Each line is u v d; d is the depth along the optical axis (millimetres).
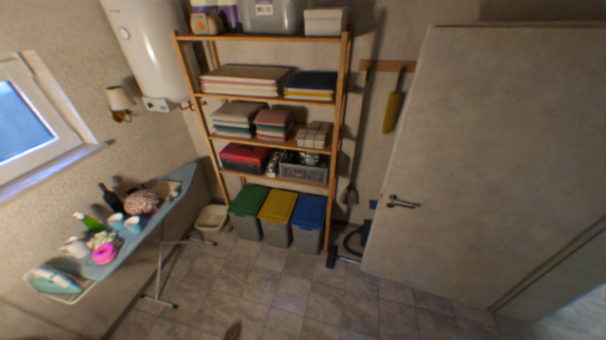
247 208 2156
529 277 1516
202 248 2373
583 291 1441
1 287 1155
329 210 1894
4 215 1129
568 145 989
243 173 1928
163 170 2055
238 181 2591
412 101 1099
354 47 1470
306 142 1577
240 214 2112
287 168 1767
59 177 1321
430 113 1103
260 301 1944
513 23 846
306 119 1880
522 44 851
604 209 1091
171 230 2257
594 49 798
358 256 2240
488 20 1229
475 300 1812
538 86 907
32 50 1156
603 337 1699
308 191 2392
